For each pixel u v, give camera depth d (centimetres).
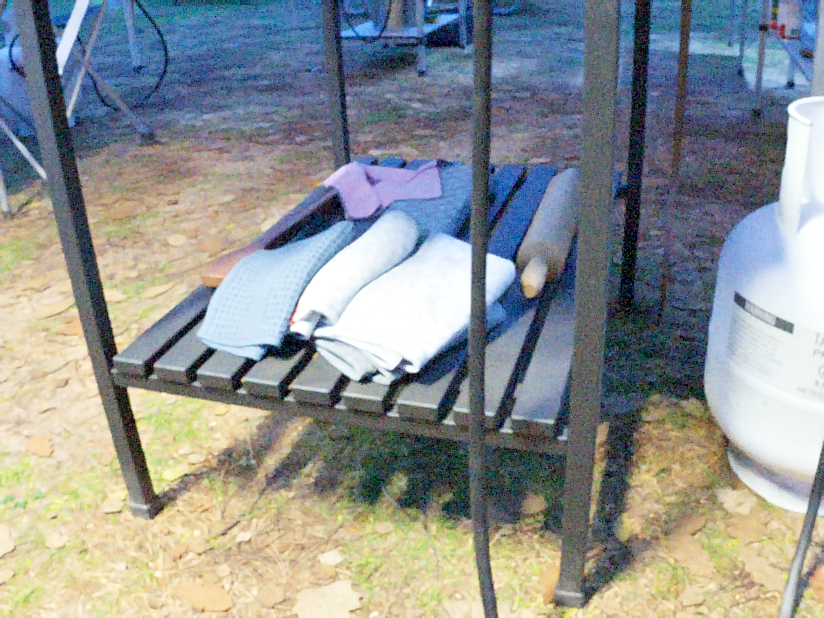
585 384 69.2
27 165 242.0
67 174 76.2
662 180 200.9
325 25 134.7
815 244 80.9
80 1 76.3
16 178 229.4
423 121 261.0
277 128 261.7
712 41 402.2
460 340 82.8
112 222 189.5
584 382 69.2
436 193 118.3
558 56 362.6
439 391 76.8
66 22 658.5
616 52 56.2
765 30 244.6
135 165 232.6
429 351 76.7
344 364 80.4
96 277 82.4
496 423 73.8
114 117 292.7
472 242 61.2
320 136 249.6
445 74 330.5
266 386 79.5
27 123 258.1
